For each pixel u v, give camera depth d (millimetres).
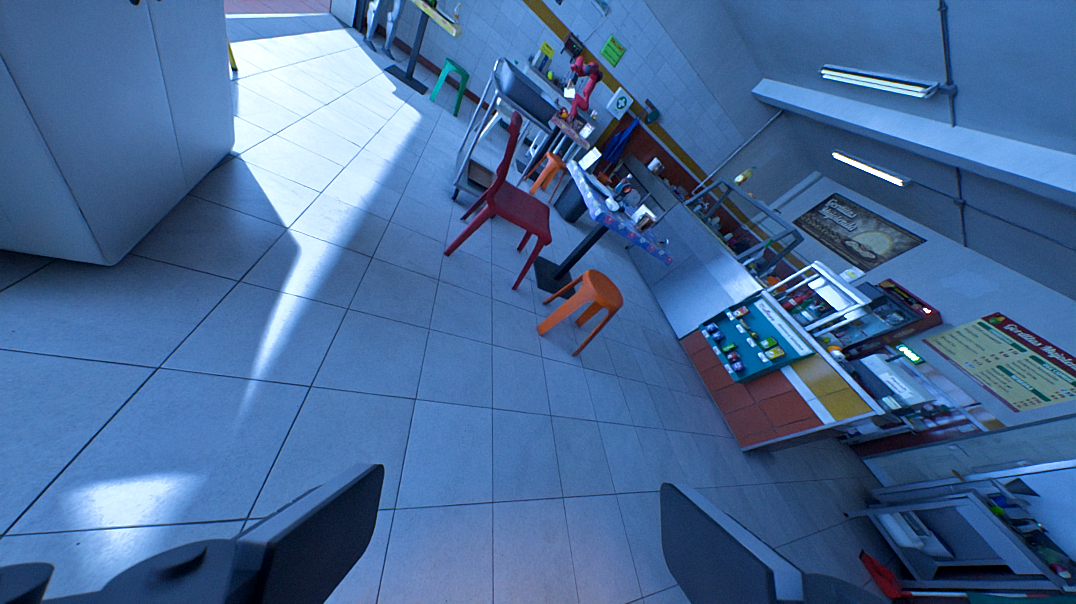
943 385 3915
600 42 3962
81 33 539
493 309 1549
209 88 953
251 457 687
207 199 1018
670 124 4898
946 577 2416
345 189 1465
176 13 745
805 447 3148
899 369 1868
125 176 714
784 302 2389
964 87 2324
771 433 2088
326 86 2016
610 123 4773
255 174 1203
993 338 3717
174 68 784
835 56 3075
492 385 1231
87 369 627
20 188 562
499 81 1854
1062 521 2297
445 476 903
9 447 520
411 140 2261
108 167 662
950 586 2078
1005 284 3774
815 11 2803
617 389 1754
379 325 1098
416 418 963
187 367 720
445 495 871
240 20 1903
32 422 549
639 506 1280
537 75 3839
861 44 2716
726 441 2156
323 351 926
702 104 4718
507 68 1649
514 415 1198
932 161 3258
